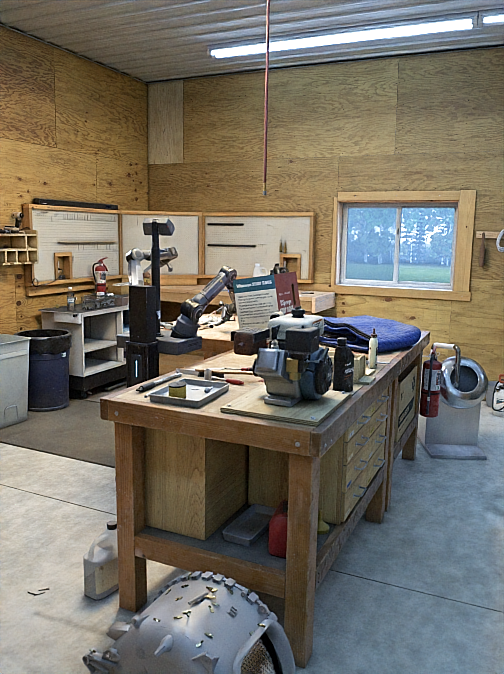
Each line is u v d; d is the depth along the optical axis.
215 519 2.502
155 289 3.471
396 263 6.287
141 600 2.551
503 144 5.553
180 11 4.783
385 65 5.897
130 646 1.664
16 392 4.933
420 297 6.061
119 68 6.473
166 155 7.091
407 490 3.807
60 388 5.372
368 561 2.958
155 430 2.453
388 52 5.734
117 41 5.556
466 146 5.692
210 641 1.617
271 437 2.078
